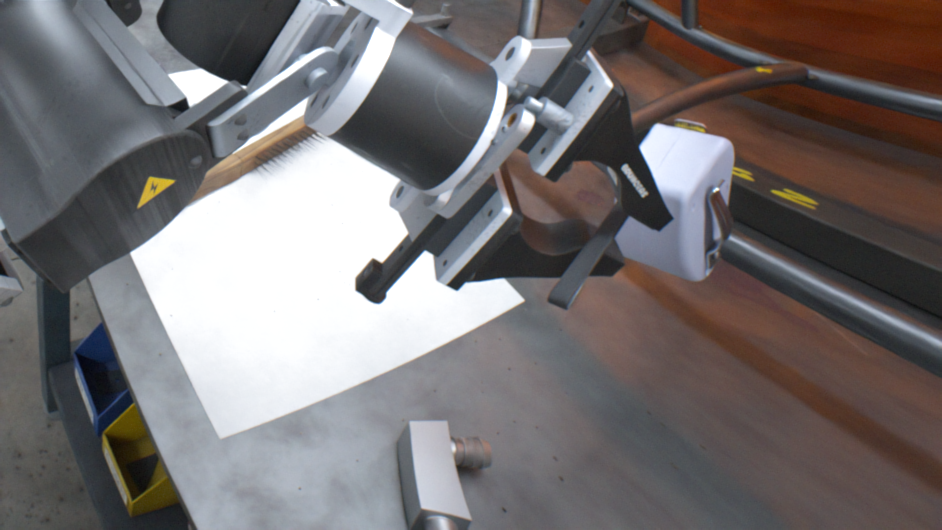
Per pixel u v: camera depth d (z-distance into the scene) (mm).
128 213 223
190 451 413
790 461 433
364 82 233
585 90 221
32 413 1303
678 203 250
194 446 417
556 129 222
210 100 219
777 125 756
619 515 382
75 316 1524
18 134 217
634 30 916
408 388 453
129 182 210
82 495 1141
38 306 1169
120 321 506
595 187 647
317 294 534
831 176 682
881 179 690
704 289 526
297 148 670
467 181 238
